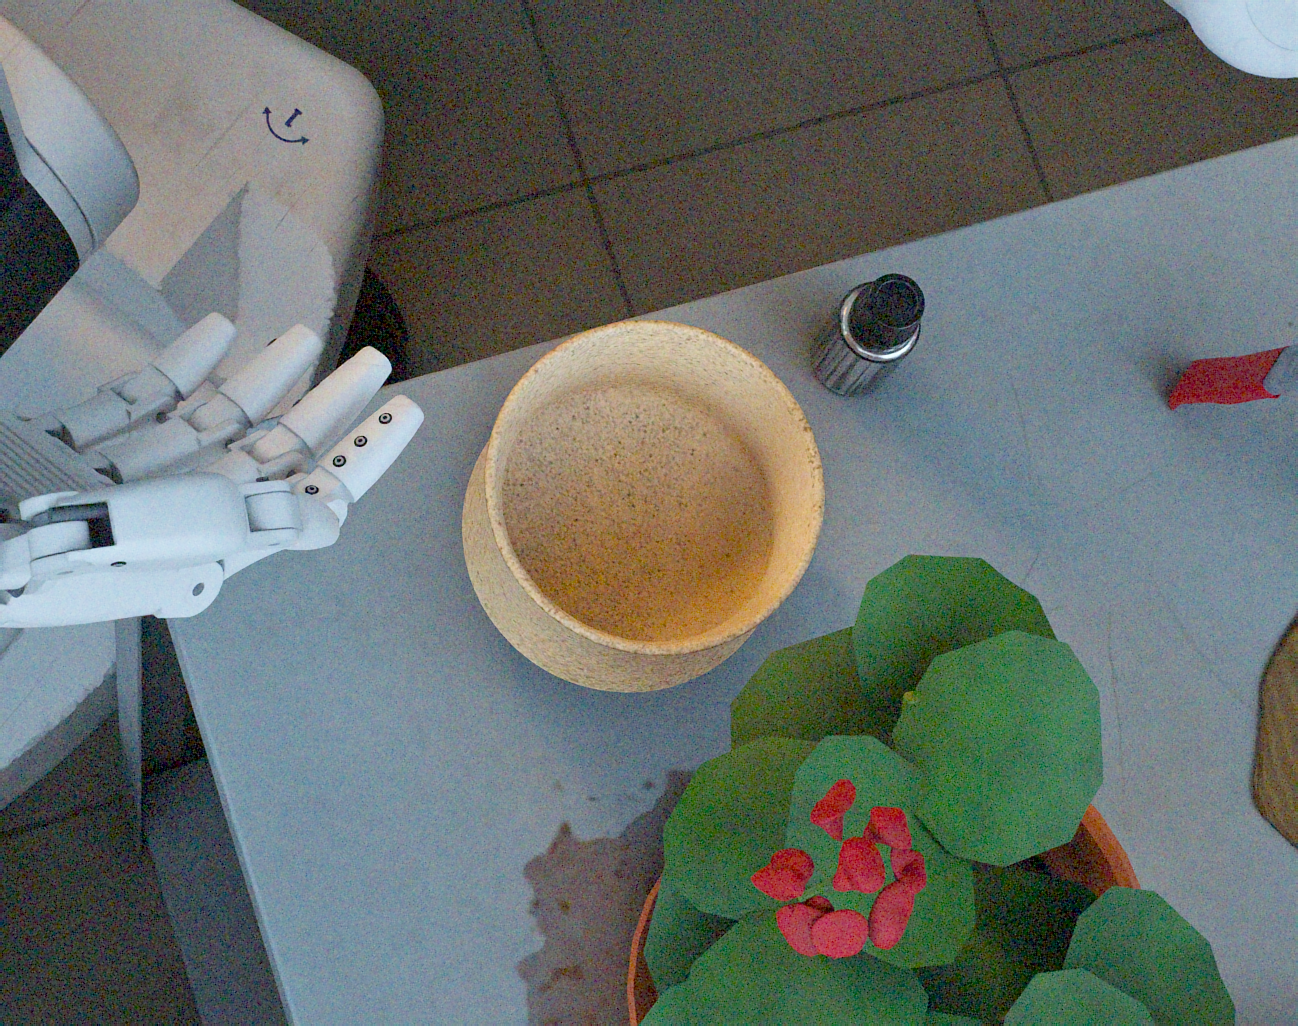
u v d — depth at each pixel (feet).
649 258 6.336
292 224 4.933
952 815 2.541
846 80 6.508
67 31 4.943
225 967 5.392
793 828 2.501
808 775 2.504
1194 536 3.356
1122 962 2.627
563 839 3.159
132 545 2.164
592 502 3.196
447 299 6.242
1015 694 2.582
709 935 2.594
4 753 4.828
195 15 4.986
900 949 2.483
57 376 5.063
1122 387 3.384
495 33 6.401
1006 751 2.578
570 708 3.193
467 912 3.124
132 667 3.949
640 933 3.091
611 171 6.369
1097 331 3.396
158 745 5.209
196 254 4.906
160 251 4.879
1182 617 3.330
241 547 2.225
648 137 6.401
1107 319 3.401
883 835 2.347
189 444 2.529
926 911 2.499
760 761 2.590
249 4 6.326
